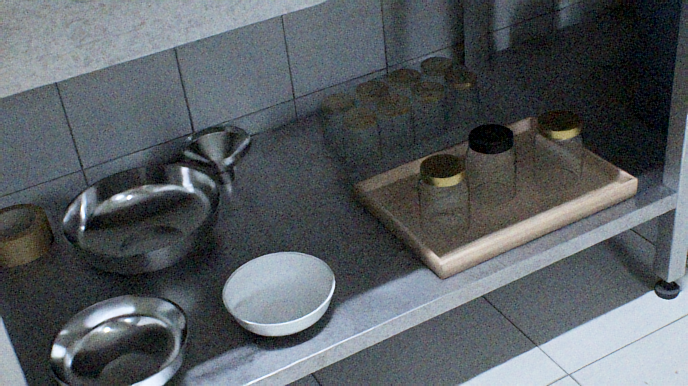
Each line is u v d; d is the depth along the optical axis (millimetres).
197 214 1490
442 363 1494
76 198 1459
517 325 1551
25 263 1453
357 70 1793
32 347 1289
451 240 1384
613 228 1408
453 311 1594
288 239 1439
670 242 1500
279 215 1496
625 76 1770
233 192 1566
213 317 1303
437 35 1848
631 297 1581
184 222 1491
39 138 1547
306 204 1515
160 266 1352
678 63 1348
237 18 923
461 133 1654
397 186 1518
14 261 1445
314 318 1229
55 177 1592
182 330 1235
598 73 1791
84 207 1472
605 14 2009
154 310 1266
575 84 1763
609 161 1534
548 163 1532
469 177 1520
